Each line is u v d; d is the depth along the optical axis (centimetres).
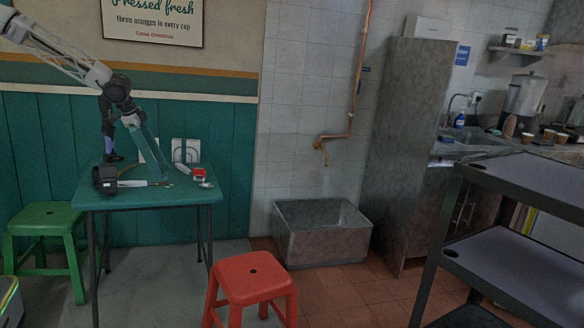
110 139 181.9
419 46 216.5
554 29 278.0
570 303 126.9
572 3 265.4
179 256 237.7
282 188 262.7
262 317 193.0
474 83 283.4
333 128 257.9
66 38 187.8
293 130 248.4
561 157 255.4
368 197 275.3
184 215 245.0
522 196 118.0
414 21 235.9
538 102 265.1
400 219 237.6
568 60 306.4
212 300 168.9
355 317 203.5
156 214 238.2
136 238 239.9
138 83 206.5
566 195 116.3
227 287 148.1
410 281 240.8
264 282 152.9
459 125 280.8
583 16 258.6
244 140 238.8
